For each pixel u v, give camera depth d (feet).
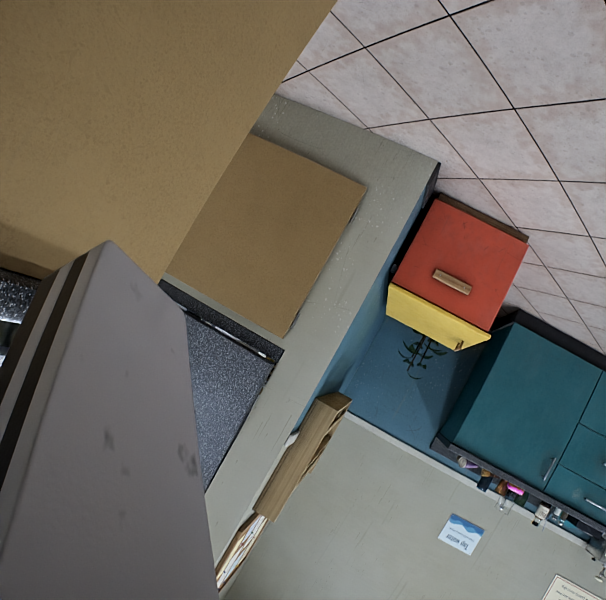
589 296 5.867
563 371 7.678
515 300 7.903
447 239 5.413
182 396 0.210
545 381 7.709
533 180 4.163
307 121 5.205
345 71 4.134
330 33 3.668
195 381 4.837
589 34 2.349
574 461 7.400
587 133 3.120
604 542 7.976
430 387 9.697
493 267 5.271
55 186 1.132
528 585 8.670
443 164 4.876
